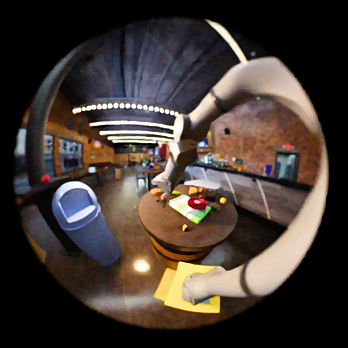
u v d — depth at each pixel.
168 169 0.243
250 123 2.163
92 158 5.244
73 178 2.636
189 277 0.098
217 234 0.210
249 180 1.158
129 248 0.644
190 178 3.276
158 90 2.695
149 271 0.388
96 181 3.191
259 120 1.651
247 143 2.647
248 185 1.178
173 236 0.228
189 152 0.175
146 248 0.704
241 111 2.358
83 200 0.358
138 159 15.321
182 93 2.958
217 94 0.052
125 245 0.672
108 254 0.358
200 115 0.097
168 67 1.246
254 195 1.021
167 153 13.089
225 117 3.455
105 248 0.360
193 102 3.693
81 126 2.778
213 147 4.913
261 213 0.788
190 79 1.835
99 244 0.322
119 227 0.971
